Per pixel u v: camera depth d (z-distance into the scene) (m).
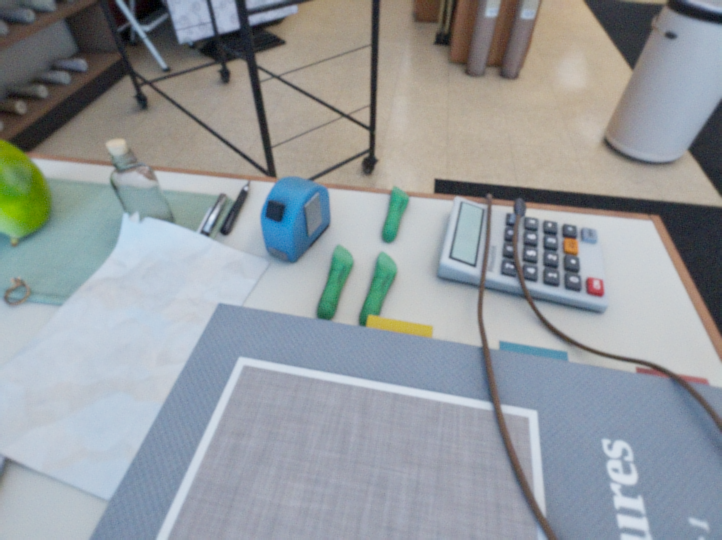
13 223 0.393
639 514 0.226
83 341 0.345
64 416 0.302
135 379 0.324
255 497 0.226
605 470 0.241
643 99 1.763
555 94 2.378
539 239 0.422
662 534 0.220
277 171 1.806
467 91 2.376
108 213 0.450
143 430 0.297
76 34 2.269
